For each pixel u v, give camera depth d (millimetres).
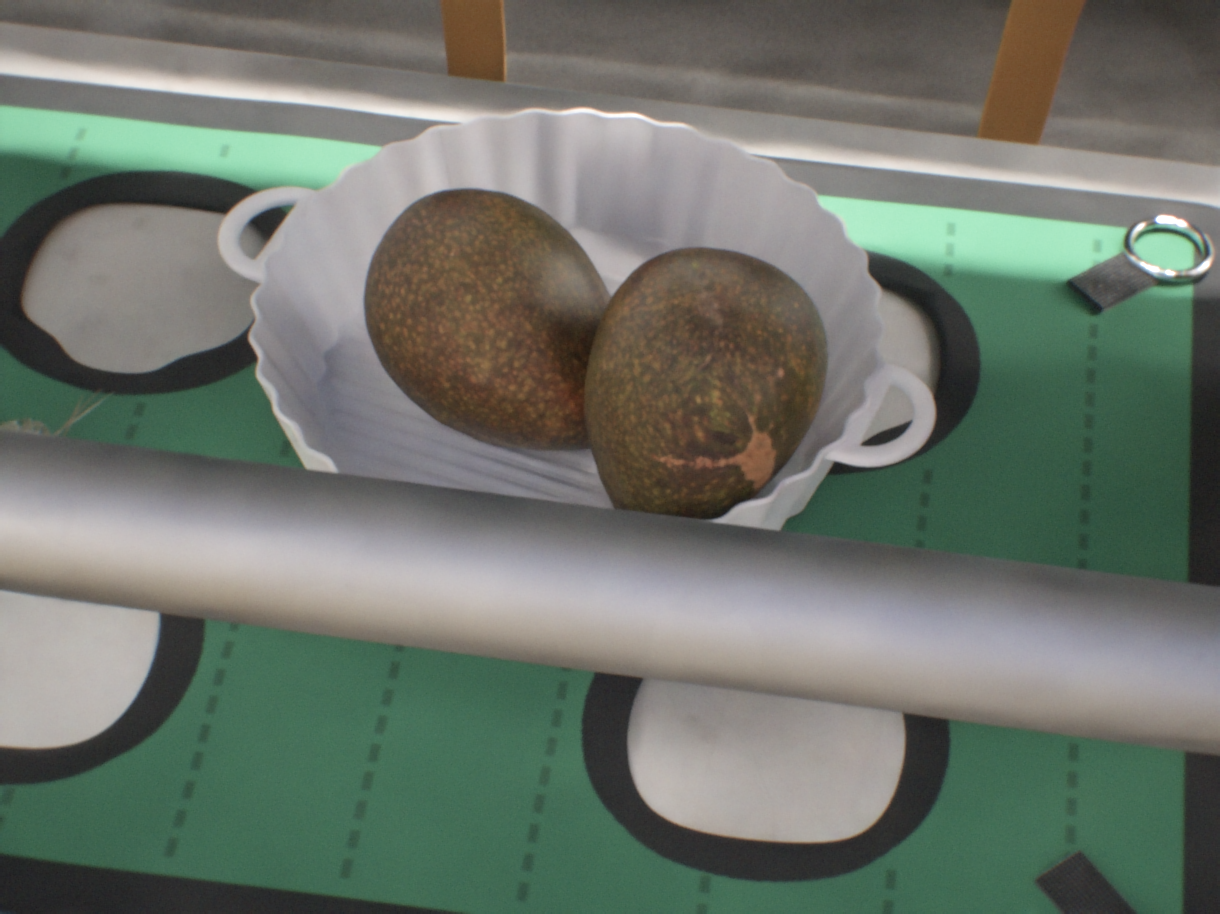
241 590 644
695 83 1639
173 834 926
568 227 1104
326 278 1061
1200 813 940
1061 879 915
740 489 966
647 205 1097
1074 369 1067
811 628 631
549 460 1026
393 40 1657
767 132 1152
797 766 952
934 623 629
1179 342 1077
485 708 961
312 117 1146
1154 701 627
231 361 1060
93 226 1109
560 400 993
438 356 987
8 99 1150
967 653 629
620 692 966
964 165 1142
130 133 1139
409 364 996
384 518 642
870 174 1133
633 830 931
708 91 1635
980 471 1034
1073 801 940
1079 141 1614
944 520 1018
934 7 1686
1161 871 924
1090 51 1664
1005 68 1248
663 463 954
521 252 988
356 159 1132
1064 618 628
